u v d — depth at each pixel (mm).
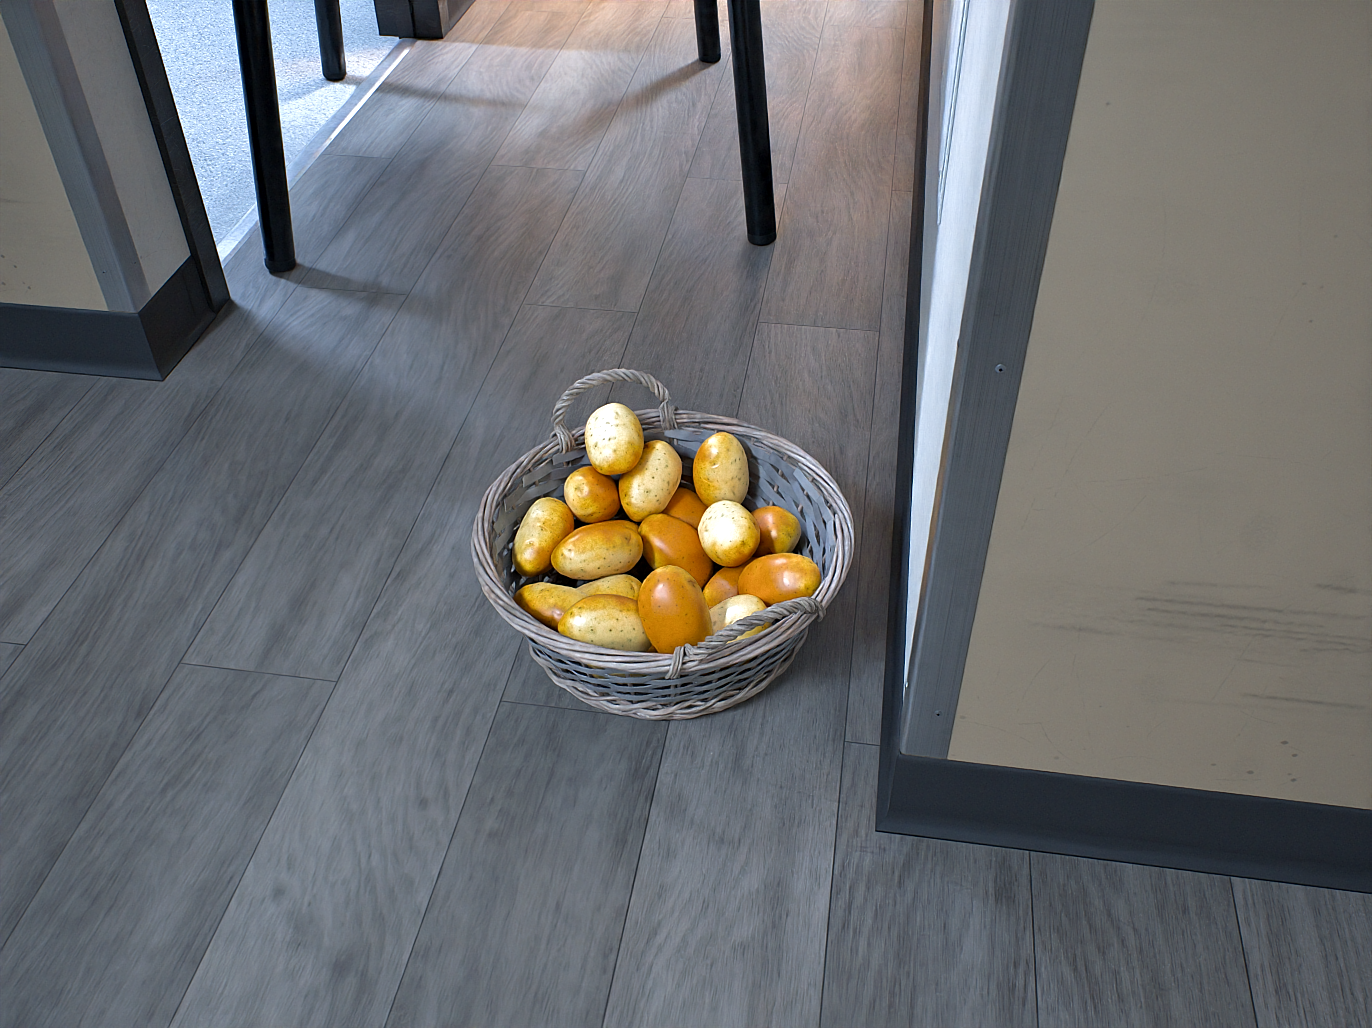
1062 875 1165
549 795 1238
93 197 1607
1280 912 1134
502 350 1828
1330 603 952
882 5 2873
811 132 2370
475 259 2025
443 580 1468
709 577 1391
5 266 1704
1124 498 919
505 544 1369
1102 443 891
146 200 1717
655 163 2279
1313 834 1122
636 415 1467
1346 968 1093
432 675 1357
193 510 1566
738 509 1353
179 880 1170
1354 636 970
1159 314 818
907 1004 1072
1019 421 890
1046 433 893
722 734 1293
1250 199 759
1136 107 735
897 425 1684
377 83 2559
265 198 1920
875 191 2189
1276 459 877
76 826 1216
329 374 1786
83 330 1751
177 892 1160
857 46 2689
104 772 1264
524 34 2759
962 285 937
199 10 2890
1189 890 1152
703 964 1101
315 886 1164
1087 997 1075
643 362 1801
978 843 1190
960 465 921
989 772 1137
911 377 1685
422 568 1483
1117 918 1131
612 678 1231
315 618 1423
